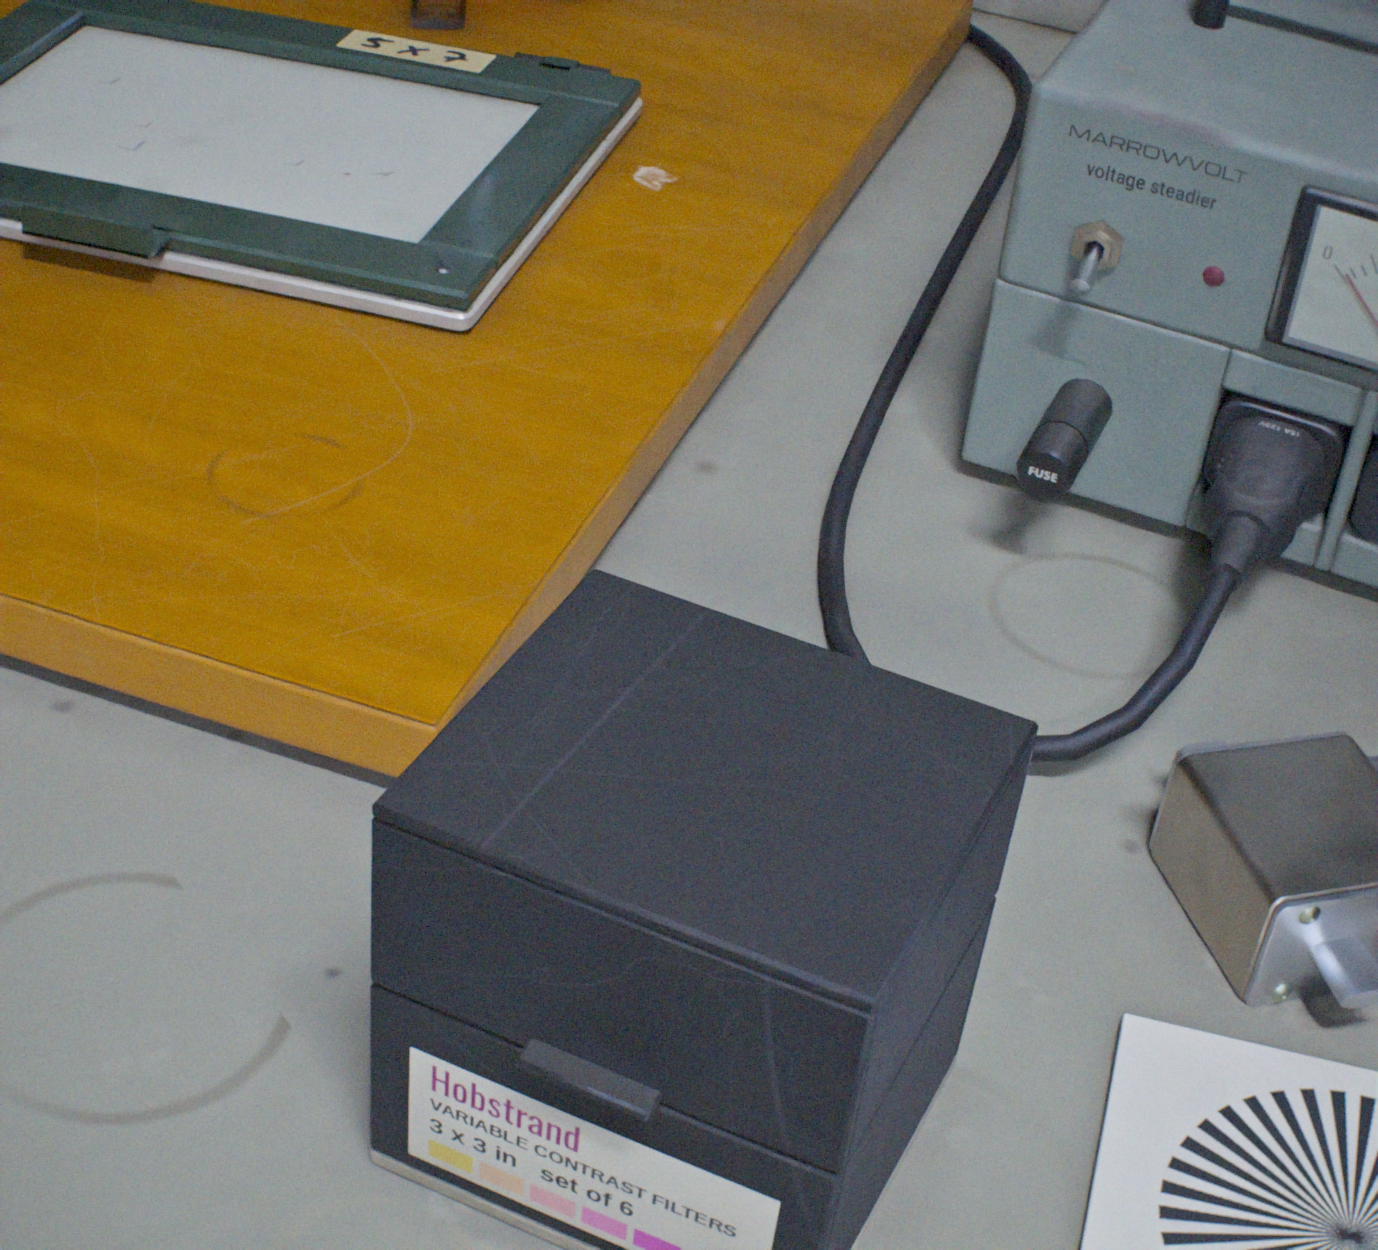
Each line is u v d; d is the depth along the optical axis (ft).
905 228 2.439
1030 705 1.777
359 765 1.606
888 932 1.137
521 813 1.182
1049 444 1.835
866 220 2.445
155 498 1.746
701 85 2.497
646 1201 1.251
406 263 2.003
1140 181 1.814
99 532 1.702
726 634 1.326
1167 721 1.778
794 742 1.252
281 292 2.011
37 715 1.649
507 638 1.662
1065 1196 1.377
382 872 1.200
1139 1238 1.343
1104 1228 1.348
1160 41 1.915
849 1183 1.215
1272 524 1.787
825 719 1.271
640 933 1.140
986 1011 1.502
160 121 2.251
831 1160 1.169
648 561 1.885
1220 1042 1.480
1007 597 1.894
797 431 2.075
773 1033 1.137
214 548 1.700
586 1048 1.204
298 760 1.640
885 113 2.498
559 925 1.162
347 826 1.588
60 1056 1.387
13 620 1.642
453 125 2.300
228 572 1.677
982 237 2.441
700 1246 1.252
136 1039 1.406
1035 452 1.834
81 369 1.890
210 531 1.717
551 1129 1.252
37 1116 1.346
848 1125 1.152
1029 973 1.535
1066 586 1.916
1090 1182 1.388
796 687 1.292
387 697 1.578
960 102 2.742
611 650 1.303
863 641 1.824
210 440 1.819
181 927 1.491
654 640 1.314
